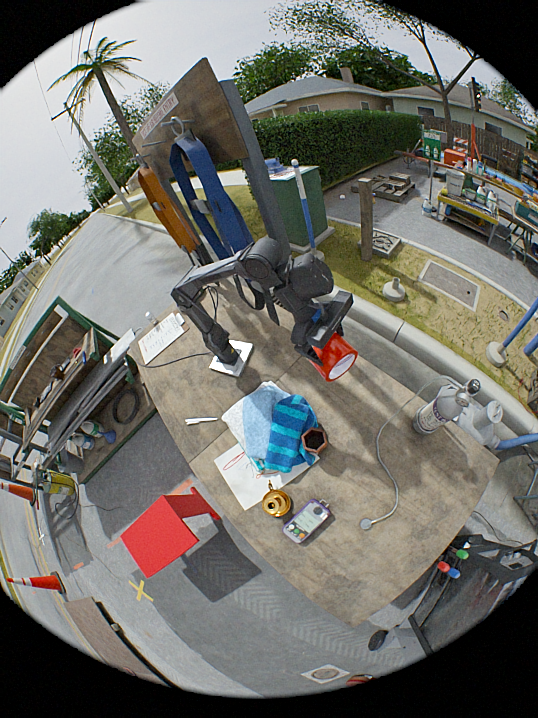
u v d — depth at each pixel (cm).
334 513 47.7
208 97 24.8
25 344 110.0
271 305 73.7
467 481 36.0
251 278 38.2
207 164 37.3
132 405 190.7
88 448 169.6
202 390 86.0
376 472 50.7
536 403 60.9
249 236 55.1
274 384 77.5
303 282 33.8
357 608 24.0
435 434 49.5
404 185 274.9
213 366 89.1
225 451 69.0
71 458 151.6
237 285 85.6
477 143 283.5
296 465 58.9
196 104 27.9
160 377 97.0
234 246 54.8
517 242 132.1
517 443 63.3
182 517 93.8
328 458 58.2
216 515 120.5
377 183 308.4
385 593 24.7
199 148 34.2
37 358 126.6
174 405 85.8
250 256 33.4
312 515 46.9
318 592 32.1
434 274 162.1
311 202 198.3
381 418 59.4
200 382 88.5
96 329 158.9
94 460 164.9
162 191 68.1
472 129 145.6
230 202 48.2
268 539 47.8
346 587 30.8
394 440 54.1
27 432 111.1
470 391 28.4
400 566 29.4
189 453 71.8
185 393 87.6
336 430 62.4
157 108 33.8
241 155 36.0
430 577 44.1
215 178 40.2
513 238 137.7
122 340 164.7
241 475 62.6
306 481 56.1
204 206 48.1
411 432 53.2
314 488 54.1
